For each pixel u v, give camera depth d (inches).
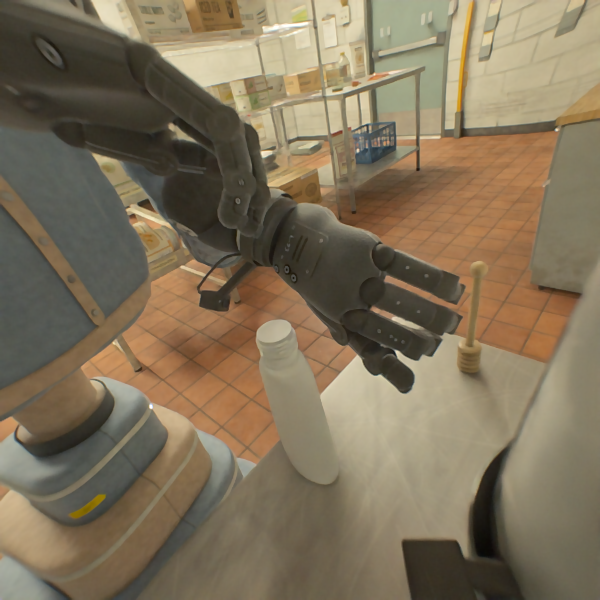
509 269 76.85
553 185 59.48
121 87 6.81
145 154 8.76
